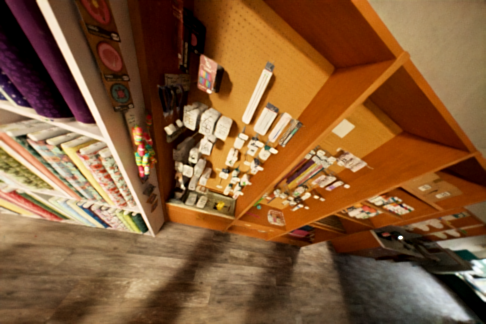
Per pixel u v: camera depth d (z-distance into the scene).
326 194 1.218
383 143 0.927
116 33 0.294
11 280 0.805
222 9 0.502
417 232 2.099
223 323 1.101
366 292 2.109
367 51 0.399
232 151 0.962
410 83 0.414
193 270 1.262
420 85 0.402
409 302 2.434
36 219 1.027
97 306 0.880
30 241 0.940
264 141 0.957
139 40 0.349
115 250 1.110
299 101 0.740
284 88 0.694
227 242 1.619
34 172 0.587
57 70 0.290
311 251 2.187
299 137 0.704
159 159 0.707
